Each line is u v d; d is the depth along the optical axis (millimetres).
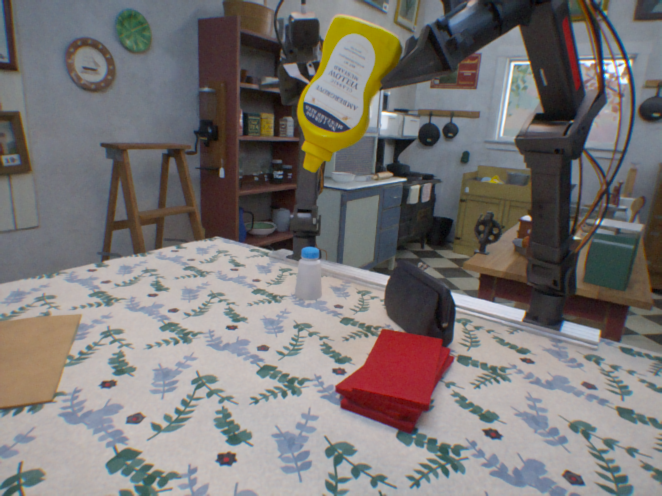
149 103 2436
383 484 478
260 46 2882
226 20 2448
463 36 467
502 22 524
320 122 546
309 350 753
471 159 5136
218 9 2700
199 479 469
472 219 4752
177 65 2537
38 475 460
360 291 1040
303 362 714
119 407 576
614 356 801
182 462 491
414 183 4233
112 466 479
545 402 647
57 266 2189
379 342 713
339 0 3706
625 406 650
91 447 504
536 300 863
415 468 504
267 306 921
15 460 478
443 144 5282
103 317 824
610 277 1643
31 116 1968
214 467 487
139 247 1942
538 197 756
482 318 925
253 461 499
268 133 2915
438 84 5179
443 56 505
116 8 2188
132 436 525
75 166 2169
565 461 530
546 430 585
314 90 551
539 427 590
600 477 508
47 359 665
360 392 581
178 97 2583
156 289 973
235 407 591
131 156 2407
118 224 2174
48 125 2033
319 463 502
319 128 547
